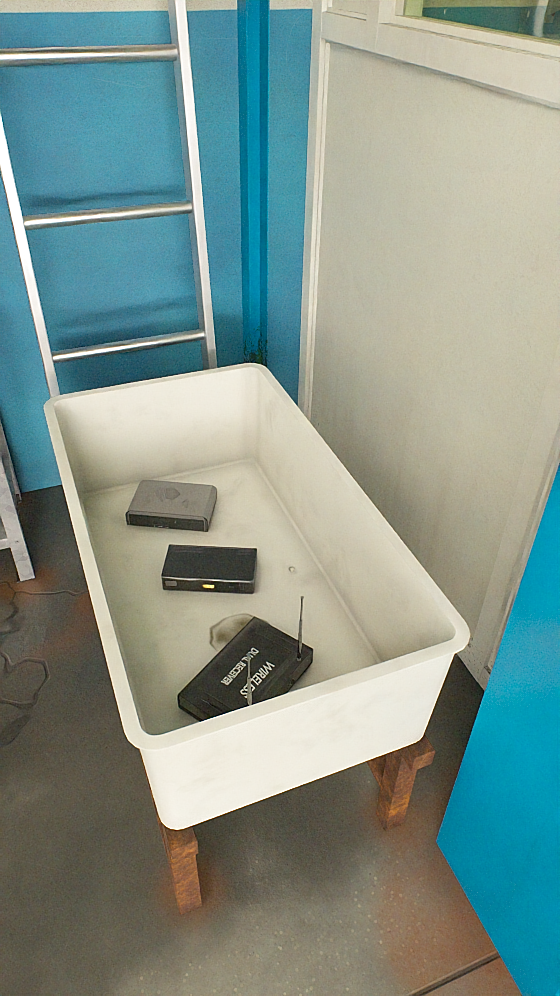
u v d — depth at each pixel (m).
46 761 1.433
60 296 1.812
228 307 2.007
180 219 1.810
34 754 1.445
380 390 1.783
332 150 1.743
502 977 1.148
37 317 1.514
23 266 1.457
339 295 1.885
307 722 0.963
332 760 1.067
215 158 1.754
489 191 1.234
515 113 1.134
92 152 1.643
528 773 0.967
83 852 1.293
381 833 1.330
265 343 2.059
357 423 1.955
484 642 1.536
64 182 1.659
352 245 1.754
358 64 1.544
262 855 1.294
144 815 1.349
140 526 1.537
